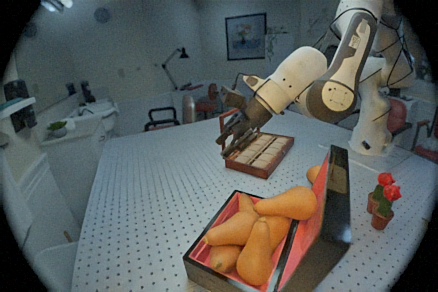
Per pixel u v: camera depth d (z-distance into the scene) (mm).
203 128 1260
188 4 3236
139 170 829
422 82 1656
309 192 360
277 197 379
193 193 662
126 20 2276
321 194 397
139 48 2453
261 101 482
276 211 369
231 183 698
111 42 2299
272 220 384
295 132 1084
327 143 906
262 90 474
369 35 361
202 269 342
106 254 455
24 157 941
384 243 412
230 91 443
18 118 874
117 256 450
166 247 472
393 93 1909
